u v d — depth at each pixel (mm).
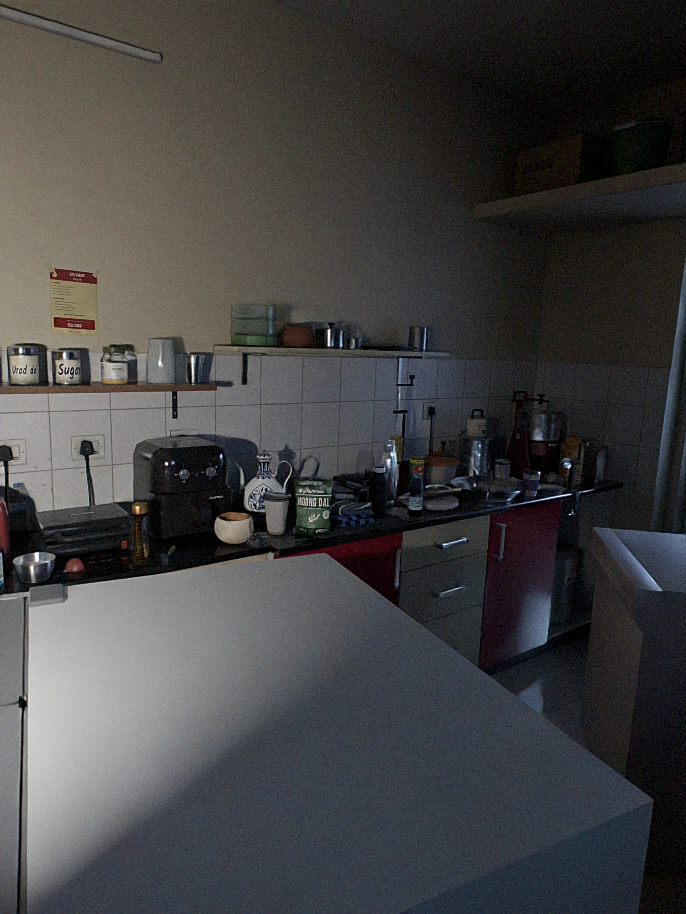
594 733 2211
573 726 2544
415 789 718
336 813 677
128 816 663
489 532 2639
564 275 3374
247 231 2383
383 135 2680
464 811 687
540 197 2766
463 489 2717
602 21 2359
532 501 2744
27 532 2064
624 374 3136
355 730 824
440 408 3151
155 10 2062
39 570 1636
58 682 911
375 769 750
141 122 2093
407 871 606
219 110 2242
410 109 2741
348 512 2268
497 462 3148
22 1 1843
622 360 3144
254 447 2551
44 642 1027
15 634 1052
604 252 3178
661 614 1732
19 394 2006
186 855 615
